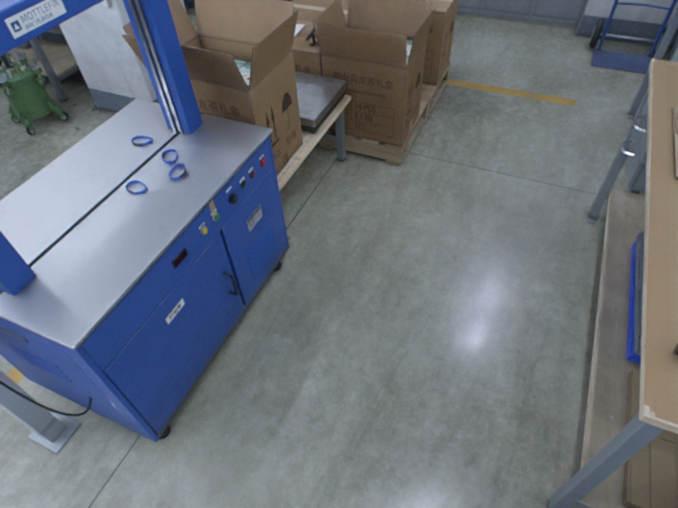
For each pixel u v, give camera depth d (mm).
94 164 1663
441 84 3351
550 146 2852
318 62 2531
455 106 3188
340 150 2784
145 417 1547
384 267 2274
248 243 1866
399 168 2772
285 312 2124
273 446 1730
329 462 1684
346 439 1736
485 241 2359
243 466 1687
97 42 2898
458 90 3323
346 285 2211
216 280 1717
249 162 1703
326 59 2499
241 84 1723
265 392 1872
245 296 1970
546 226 2411
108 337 1286
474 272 2231
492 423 1753
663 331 1069
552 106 3139
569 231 2381
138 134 1776
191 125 1746
